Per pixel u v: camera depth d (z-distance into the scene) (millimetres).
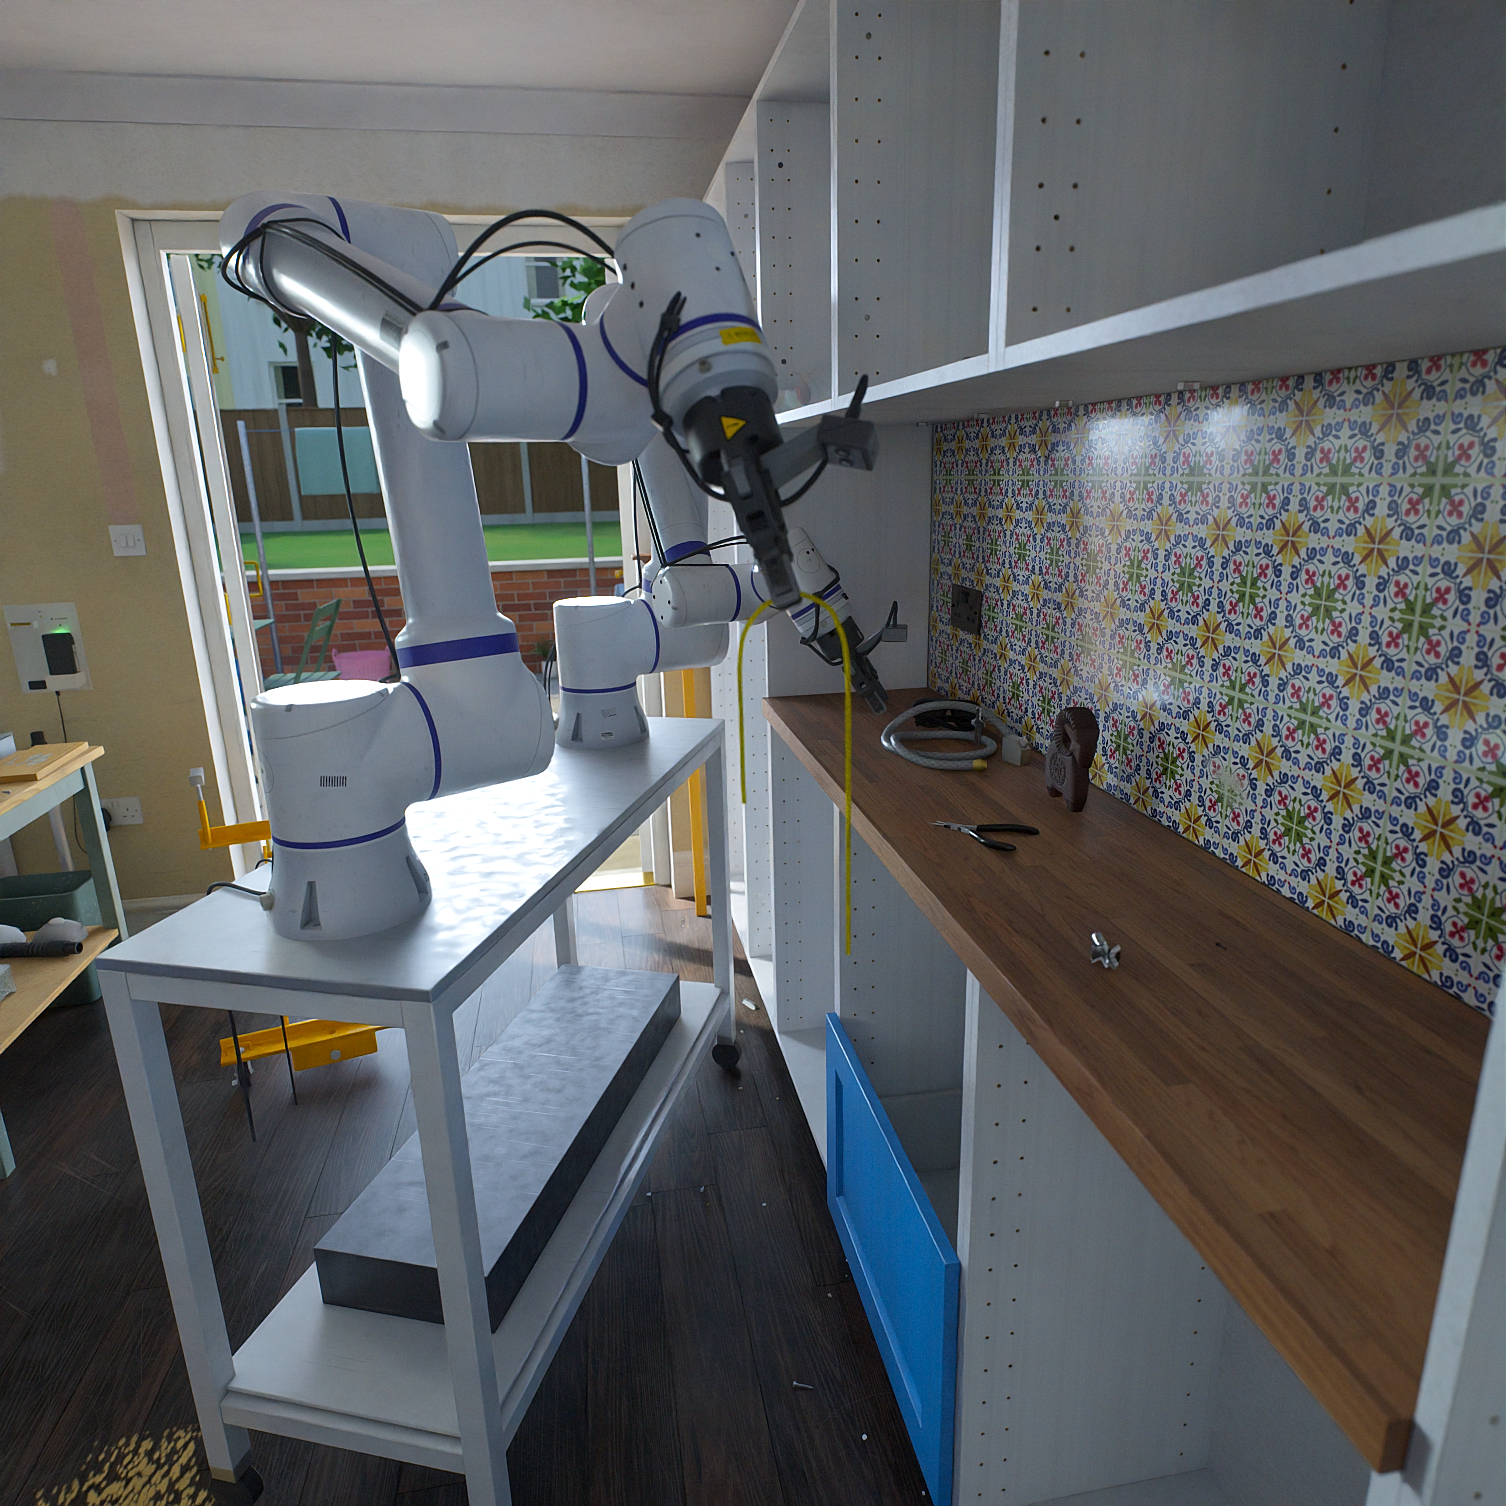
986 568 1916
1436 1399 509
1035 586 1716
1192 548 1273
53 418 2778
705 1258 1874
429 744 1258
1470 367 865
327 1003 1132
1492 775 873
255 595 3724
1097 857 1278
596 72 2606
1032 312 912
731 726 3254
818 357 2039
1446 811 922
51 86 2549
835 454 798
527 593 7307
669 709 3303
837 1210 1799
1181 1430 1332
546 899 1379
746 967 2968
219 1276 1861
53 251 2676
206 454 3056
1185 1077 819
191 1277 1309
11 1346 1721
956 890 1190
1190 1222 693
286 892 1224
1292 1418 1174
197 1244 1317
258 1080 2469
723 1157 2149
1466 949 912
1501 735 861
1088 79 867
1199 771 1292
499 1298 1459
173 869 3159
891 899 1722
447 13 2254
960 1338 1242
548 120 2785
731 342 788
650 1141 1877
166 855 3144
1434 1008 911
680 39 2421
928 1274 1283
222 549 3133
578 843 1517
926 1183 1824
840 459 804
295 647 7125
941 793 1543
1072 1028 894
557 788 1786
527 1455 1506
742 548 2512
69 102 2584
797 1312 1749
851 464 806
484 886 1367
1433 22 855
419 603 1300
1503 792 863
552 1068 1916
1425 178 874
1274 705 1142
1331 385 1023
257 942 1217
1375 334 726
